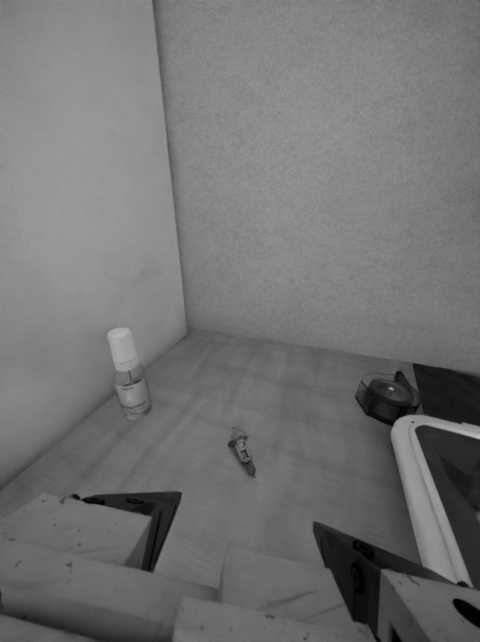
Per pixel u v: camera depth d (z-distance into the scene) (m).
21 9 0.187
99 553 0.062
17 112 0.193
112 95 0.273
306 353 0.416
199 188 0.403
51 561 0.056
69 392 0.273
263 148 0.347
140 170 0.330
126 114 0.295
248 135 0.346
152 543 0.088
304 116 0.315
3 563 0.054
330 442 0.246
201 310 0.510
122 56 0.279
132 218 0.328
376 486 0.204
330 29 0.275
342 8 0.265
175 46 0.333
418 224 0.321
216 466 0.222
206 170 0.387
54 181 0.227
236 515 0.184
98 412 0.287
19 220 0.205
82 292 0.271
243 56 0.312
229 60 0.318
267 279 0.428
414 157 0.295
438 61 0.257
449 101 0.266
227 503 0.192
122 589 0.053
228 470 0.218
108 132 0.275
